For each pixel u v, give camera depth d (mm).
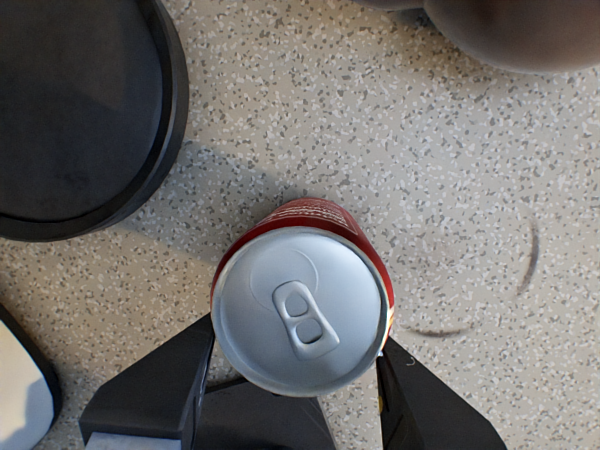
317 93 232
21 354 244
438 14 170
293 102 233
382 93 230
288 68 230
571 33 140
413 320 250
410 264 245
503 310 246
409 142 233
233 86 233
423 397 123
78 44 218
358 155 236
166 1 228
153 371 115
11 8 217
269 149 238
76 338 264
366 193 239
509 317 247
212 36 229
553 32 142
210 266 251
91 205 233
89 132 226
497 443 108
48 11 216
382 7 179
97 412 97
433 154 234
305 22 226
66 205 233
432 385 130
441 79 227
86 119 225
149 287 255
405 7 180
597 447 258
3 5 217
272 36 228
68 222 234
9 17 218
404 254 244
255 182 242
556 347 249
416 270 245
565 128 228
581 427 256
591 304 243
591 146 229
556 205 235
